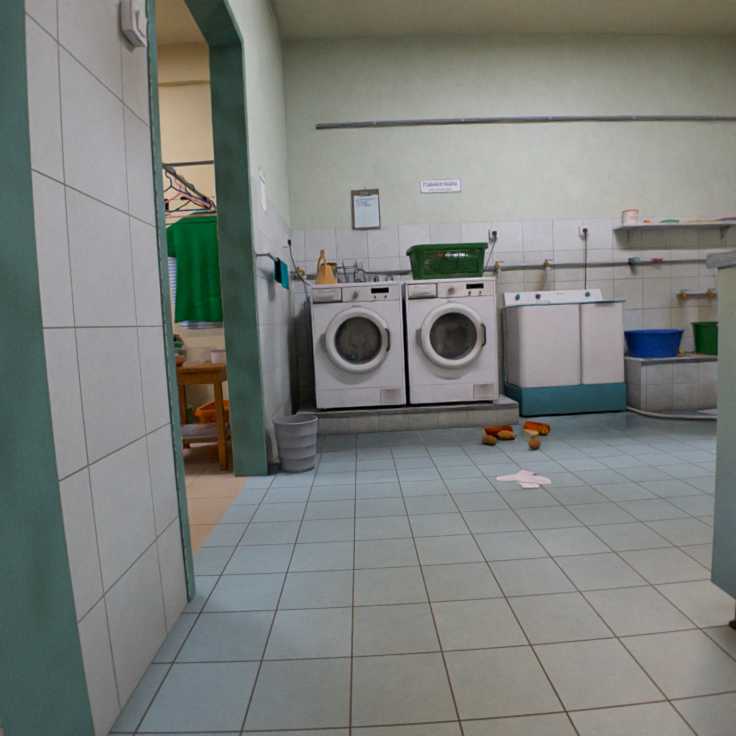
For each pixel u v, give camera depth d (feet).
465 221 12.895
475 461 8.301
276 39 11.467
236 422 7.992
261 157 8.991
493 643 3.571
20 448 1.829
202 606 4.245
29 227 1.937
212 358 9.045
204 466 8.765
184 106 12.546
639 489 6.527
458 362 10.753
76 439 2.763
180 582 4.172
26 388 1.884
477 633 3.703
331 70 12.534
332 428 10.882
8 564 1.715
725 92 12.713
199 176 12.696
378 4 11.142
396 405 11.372
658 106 12.723
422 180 12.780
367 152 12.716
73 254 2.815
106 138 3.240
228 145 7.644
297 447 8.036
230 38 7.354
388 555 5.078
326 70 12.532
